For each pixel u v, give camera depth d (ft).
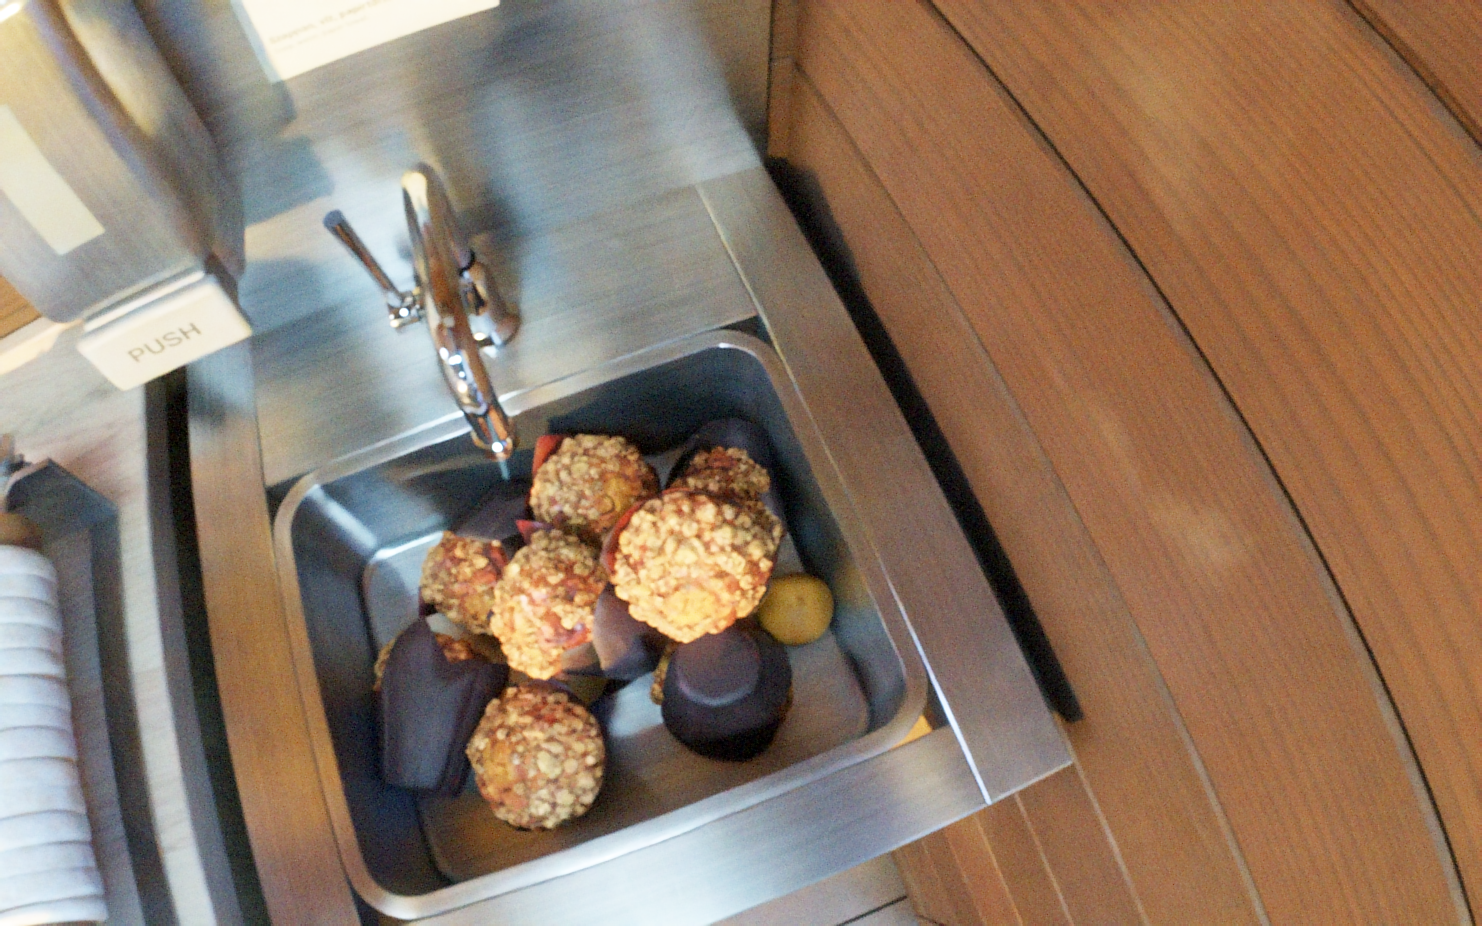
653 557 1.428
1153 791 1.280
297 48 1.206
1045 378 1.235
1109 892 1.557
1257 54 0.630
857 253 1.784
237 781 1.374
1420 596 0.650
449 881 1.652
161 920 1.188
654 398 1.850
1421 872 0.693
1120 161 0.886
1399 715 0.721
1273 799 0.958
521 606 1.497
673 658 1.554
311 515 1.660
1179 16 0.700
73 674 1.374
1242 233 0.746
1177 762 1.183
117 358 1.218
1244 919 1.080
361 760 1.525
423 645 1.596
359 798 1.439
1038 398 1.276
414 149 1.516
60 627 1.266
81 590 1.444
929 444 1.779
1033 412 1.306
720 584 1.414
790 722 1.818
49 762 1.089
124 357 1.224
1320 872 0.880
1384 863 0.756
